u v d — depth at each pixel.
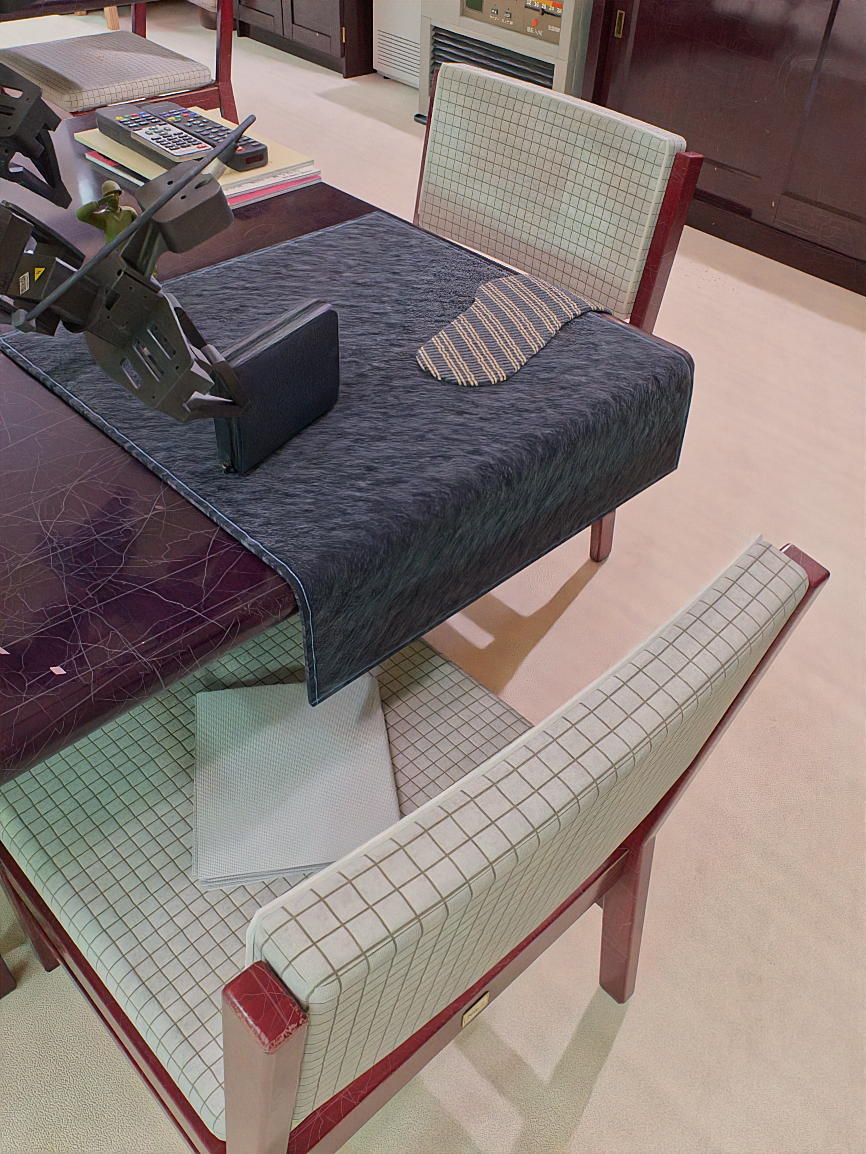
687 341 2.200
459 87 1.410
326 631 0.742
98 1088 0.996
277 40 3.766
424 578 0.801
